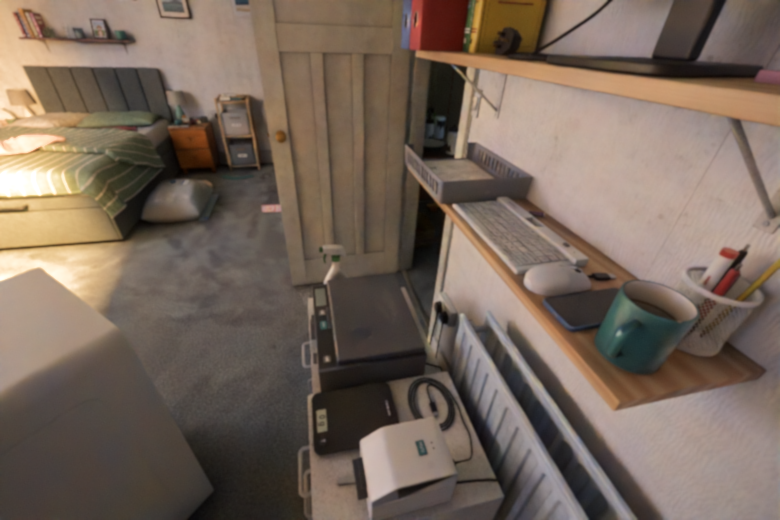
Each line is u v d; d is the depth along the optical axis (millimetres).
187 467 1098
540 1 746
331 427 848
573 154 740
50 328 792
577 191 739
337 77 1707
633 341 415
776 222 424
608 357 449
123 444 871
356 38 1627
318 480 763
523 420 741
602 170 671
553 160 802
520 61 527
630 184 616
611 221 662
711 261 501
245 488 1300
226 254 2652
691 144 512
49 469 738
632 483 674
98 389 777
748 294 439
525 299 566
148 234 2871
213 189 3725
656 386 422
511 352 918
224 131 4240
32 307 848
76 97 3674
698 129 501
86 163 2483
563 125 760
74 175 2377
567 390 832
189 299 2197
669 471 596
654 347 405
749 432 476
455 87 4561
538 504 724
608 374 435
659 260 577
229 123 3935
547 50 786
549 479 667
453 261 1446
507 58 603
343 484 756
